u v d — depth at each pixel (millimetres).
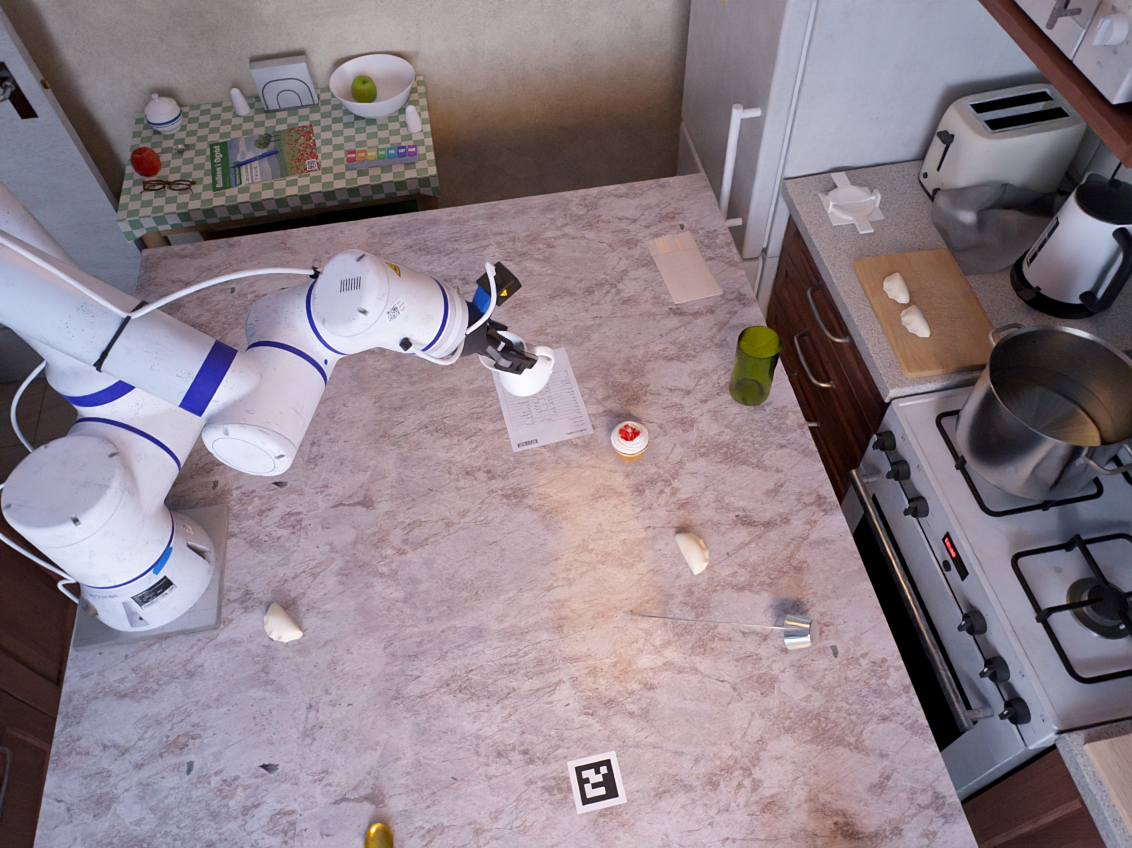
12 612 1881
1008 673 1294
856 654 1271
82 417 1215
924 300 1632
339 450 1515
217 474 1494
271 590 1362
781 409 1536
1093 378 1385
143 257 1823
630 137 2745
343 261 948
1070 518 1394
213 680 1280
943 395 1542
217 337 1682
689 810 1154
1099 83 1215
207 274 1786
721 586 1341
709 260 1762
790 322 2076
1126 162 1179
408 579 1366
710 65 2060
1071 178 1830
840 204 1809
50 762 1218
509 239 1818
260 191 2156
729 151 1843
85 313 866
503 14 2341
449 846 1137
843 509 1837
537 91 2550
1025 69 1765
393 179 2166
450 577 1365
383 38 2333
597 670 1270
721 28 1935
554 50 2454
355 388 1596
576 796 1168
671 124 2734
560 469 1477
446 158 2682
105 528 1138
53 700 1978
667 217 1842
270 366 955
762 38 1698
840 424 1873
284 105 2348
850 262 1719
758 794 1162
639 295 1711
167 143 2284
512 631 1309
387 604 1342
